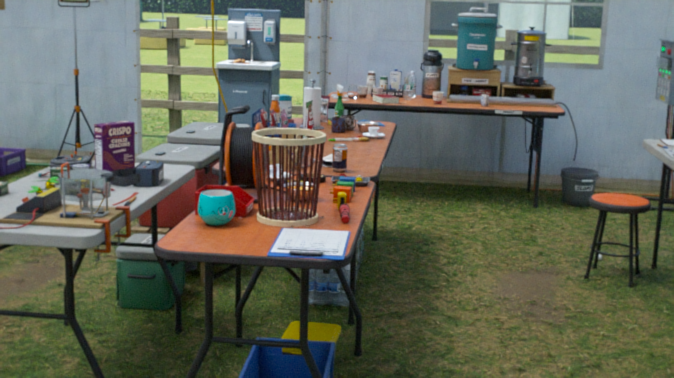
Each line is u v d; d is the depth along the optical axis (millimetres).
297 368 3356
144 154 4562
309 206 3241
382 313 4240
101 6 7379
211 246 2689
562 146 7184
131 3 7345
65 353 3690
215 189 3174
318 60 7263
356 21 7165
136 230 4512
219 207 2880
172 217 4535
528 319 4254
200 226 2916
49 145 7689
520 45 6668
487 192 7062
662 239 5796
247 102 8324
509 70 7103
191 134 5063
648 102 7036
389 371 3611
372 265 5013
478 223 6066
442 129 7268
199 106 9042
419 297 4520
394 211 6335
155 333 3936
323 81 7288
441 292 4608
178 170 3823
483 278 4863
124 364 3577
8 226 2844
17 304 4243
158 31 8927
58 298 4305
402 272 4925
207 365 3615
